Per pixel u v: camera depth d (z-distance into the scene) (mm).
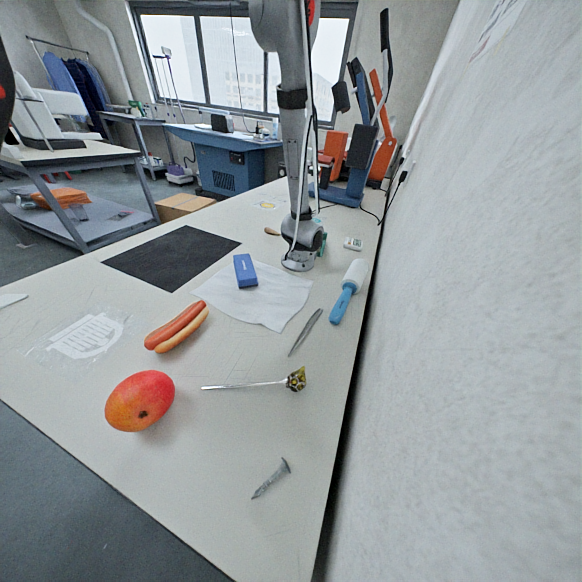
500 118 205
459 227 206
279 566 198
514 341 102
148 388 242
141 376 252
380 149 1383
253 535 211
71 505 716
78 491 743
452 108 444
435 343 172
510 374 98
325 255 667
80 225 1700
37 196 1789
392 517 145
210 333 390
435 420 138
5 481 741
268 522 218
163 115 3339
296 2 222
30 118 1259
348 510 221
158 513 215
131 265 516
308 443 275
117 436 259
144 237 627
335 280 568
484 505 88
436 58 1939
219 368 340
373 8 1909
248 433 276
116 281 468
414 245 345
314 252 618
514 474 81
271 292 497
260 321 419
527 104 167
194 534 207
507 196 149
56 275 462
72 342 345
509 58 237
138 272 499
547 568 63
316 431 287
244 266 512
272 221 829
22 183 2831
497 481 86
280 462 257
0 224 2001
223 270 544
